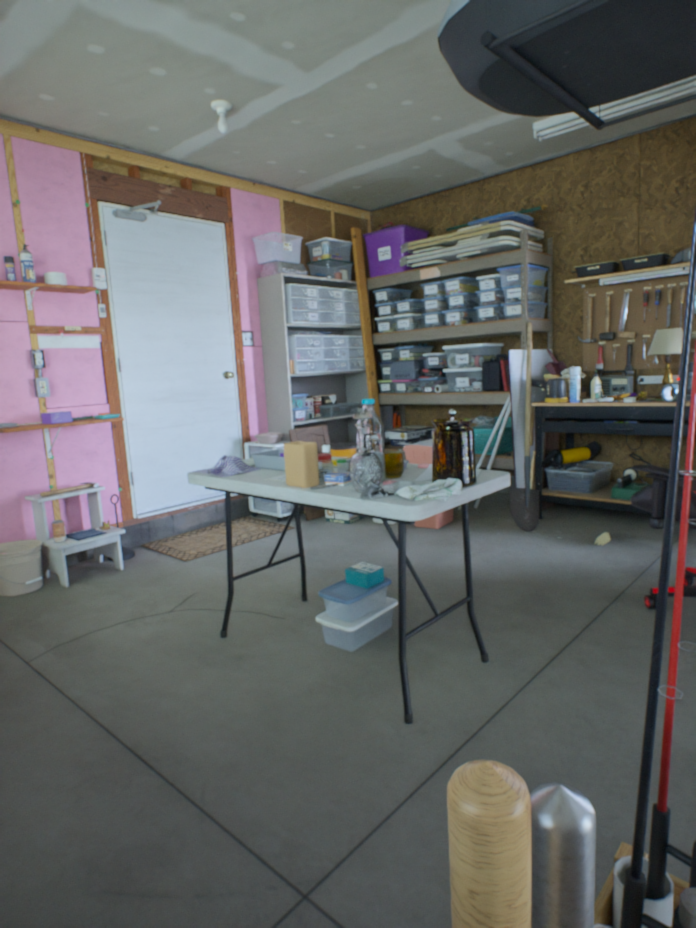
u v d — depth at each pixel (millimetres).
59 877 1348
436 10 2467
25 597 3155
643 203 3995
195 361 4265
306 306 4784
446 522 4149
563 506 4481
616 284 4188
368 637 2470
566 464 4537
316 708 1970
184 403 4219
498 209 4705
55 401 3559
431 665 2212
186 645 2486
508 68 1834
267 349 4663
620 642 2311
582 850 503
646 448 4213
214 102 3171
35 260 3426
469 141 3944
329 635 2395
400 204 5334
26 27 2433
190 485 4299
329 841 1410
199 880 1320
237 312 4512
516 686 2038
